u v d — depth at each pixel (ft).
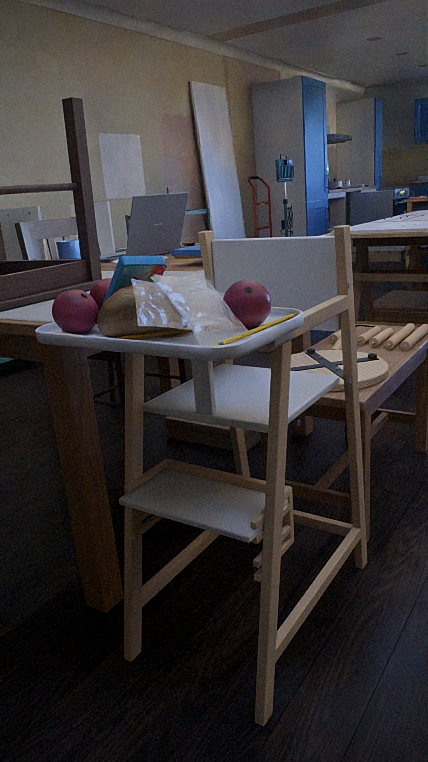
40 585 5.038
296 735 3.446
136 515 3.963
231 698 3.744
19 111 12.646
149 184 16.505
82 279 4.785
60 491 6.692
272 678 3.540
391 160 29.648
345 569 4.923
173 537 5.601
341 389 4.851
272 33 17.680
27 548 5.609
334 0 14.942
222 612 4.535
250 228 21.462
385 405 8.468
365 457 4.927
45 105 13.204
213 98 18.366
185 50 17.173
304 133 19.898
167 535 5.643
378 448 7.118
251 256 4.207
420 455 6.846
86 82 14.139
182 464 4.072
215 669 3.988
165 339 2.980
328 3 15.155
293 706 3.646
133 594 4.044
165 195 6.998
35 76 12.885
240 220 19.886
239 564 5.110
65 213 14.062
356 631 4.224
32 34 12.688
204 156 18.045
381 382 5.007
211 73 18.384
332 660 3.981
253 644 4.184
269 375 4.265
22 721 3.689
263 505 3.554
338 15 16.304
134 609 4.072
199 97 17.746
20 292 4.283
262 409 3.611
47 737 3.562
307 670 3.915
